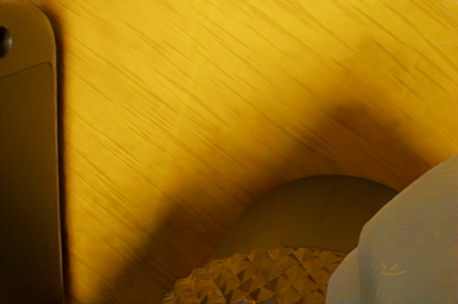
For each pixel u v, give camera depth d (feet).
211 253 0.310
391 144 0.274
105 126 0.300
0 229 0.252
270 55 0.273
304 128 0.280
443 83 0.261
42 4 0.286
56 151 0.289
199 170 0.297
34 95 0.262
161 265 0.318
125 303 0.330
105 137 0.301
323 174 0.285
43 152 0.277
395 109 0.269
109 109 0.296
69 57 0.292
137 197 0.308
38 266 0.287
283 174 0.289
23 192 0.266
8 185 0.254
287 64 0.272
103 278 0.328
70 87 0.297
